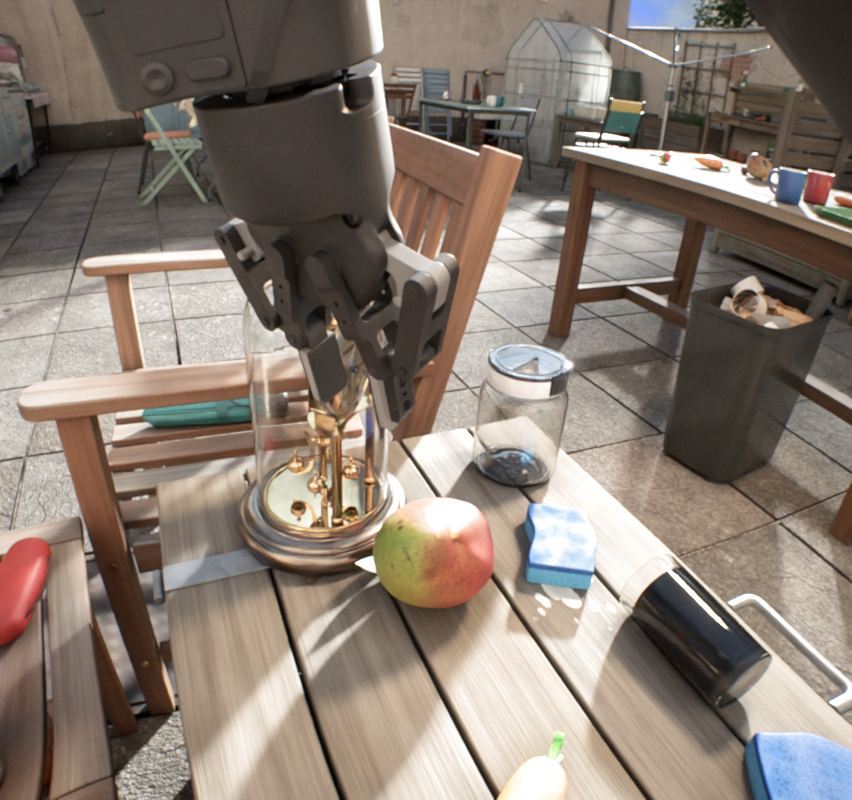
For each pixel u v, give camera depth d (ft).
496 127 30.518
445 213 2.925
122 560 2.752
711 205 5.867
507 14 28.713
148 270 3.868
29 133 19.447
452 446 2.742
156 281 9.812
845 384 7.816
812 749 1.412
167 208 14.502
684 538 4.954
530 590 2.007
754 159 6.512
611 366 7.858
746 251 12.770
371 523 2.084
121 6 0.592
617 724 1.582
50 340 7.661
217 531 2.175
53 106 23.219
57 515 4.763
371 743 1.513
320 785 1.401
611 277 11.374
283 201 0.746
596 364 7.871
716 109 27.281
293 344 1.056
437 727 1.563
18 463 5.322
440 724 1.572
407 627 1.890
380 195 0.801
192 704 1.569
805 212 4.930
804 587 4.460
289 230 0.885
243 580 1.978
